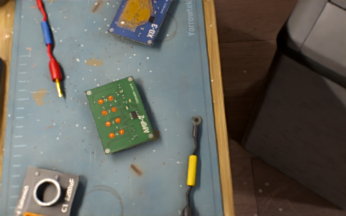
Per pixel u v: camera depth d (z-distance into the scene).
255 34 1.527
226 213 0.529
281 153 1.223
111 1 0.635
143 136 0.549
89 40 0.614
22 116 0.576
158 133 0.563
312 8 0.747
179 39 0.611
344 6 0.726
